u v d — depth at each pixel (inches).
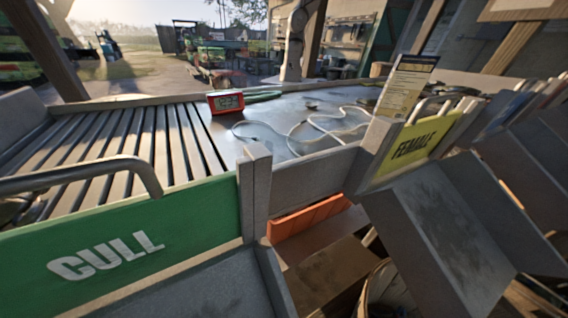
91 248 5.73
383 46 158.14
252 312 8.30
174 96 28.67
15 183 3.91
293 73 45.32
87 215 5.14
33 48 45.41
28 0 42.11
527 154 17.08
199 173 14.31
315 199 12.67
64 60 50.20
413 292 10.84
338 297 26.01
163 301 7.62
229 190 7.11
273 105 29.58
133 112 26.29
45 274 5.51
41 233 4.74
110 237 5.81
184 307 7.73
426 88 37.68
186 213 6.76
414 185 14.71
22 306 5.81
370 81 47.96
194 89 170.95
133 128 20.92
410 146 13.42
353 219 37.33
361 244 44.04
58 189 12.51
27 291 5.57
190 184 6.33
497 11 38.64
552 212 16.62
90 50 349.61
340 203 33.69
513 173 18.10
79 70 243.16
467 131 19.94
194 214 6.99
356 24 184.95
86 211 5.25
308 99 33.13
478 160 14.31
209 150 17.26
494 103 17.75
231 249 9.26
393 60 175.06
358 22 184.02
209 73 165.18
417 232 9.76
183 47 493.63
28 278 5.32
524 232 13.09
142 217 5.93
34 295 5.78
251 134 20.39
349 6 194.74
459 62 131.72
